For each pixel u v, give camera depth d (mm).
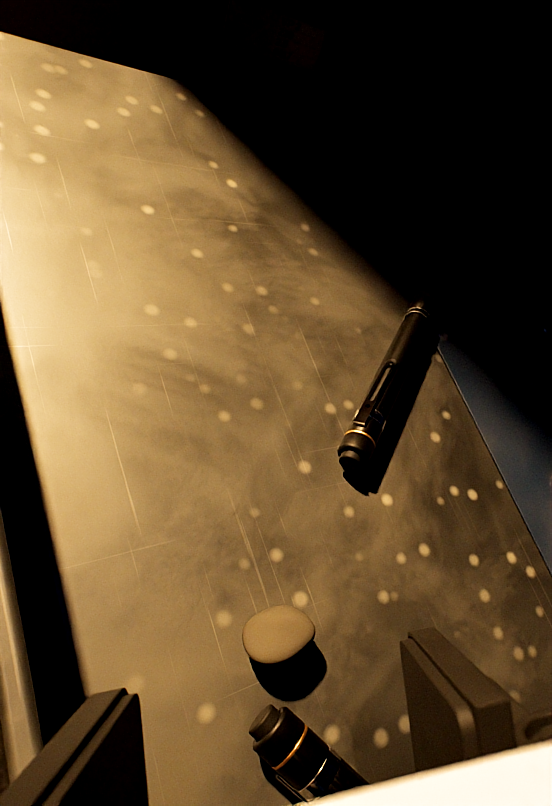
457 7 495
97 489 173
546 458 289
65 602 154
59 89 247
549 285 385
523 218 417
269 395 223
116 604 160
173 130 271
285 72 484
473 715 72
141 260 224
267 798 155
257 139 301
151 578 168
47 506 164
